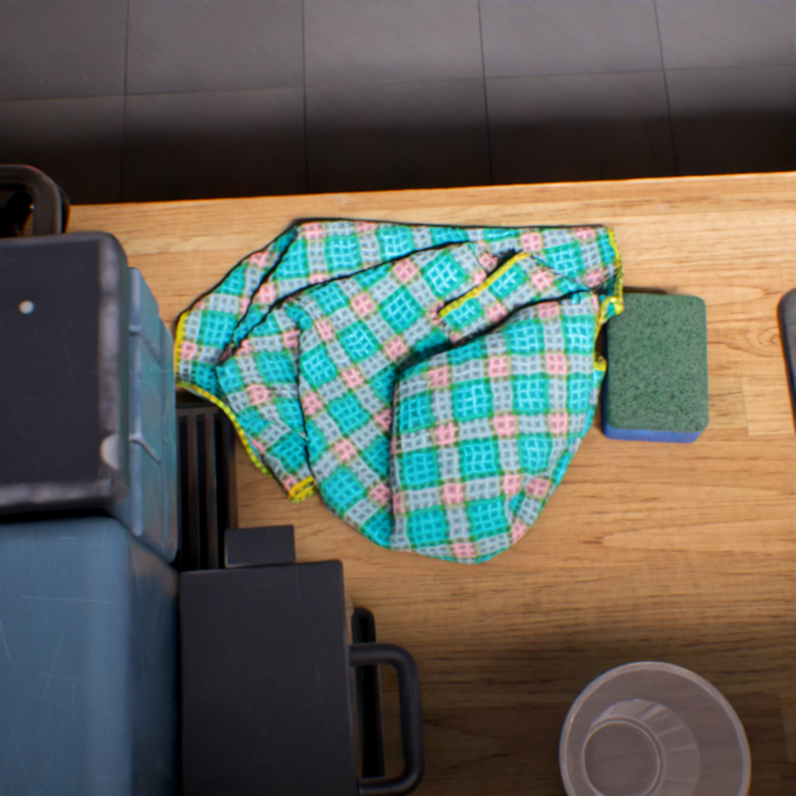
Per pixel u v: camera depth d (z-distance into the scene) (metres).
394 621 0.708
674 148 1.844
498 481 0.683
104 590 0.416
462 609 0.709
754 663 0.697
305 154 1.850
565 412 0.710
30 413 0.436
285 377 0.740
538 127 1.858
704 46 1.902
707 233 0.787
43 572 0.417
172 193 1.829
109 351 0.445
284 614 0.491
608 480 0.734
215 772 0.471
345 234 0.770
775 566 0.715
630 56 1.898
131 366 0.473
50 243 0.458
